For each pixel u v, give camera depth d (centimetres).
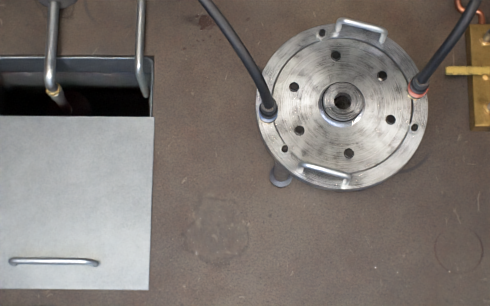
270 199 131.0
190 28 137.4
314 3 138.2
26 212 130.6
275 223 130.2
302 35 121.8
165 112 134.3
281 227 130.0
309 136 118.5
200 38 137.0
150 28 137.5
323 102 118.1
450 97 134.4
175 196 131.2
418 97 117.8
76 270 128.5
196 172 132.1
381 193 131.1
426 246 129.2
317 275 128.3
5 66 140.5
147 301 127.7
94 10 138.3
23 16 138.1
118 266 128.6
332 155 117.8
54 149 132.8
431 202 130.7
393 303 127.3
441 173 131.7
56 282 128.2
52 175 131.9
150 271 128.7
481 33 133.6
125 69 141.3
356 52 121.2
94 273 128.4
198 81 135.4
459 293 127.5
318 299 127.5
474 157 132.2
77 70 141.9
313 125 118.8
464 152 132.4
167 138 133.3
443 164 132.0
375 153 117.8
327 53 121.2
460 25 106.7
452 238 129.4
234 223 130.2
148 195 131.0
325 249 129.2
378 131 118.5
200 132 133.5
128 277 128.2
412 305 127.2
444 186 131.2
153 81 136.4
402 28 137.1
